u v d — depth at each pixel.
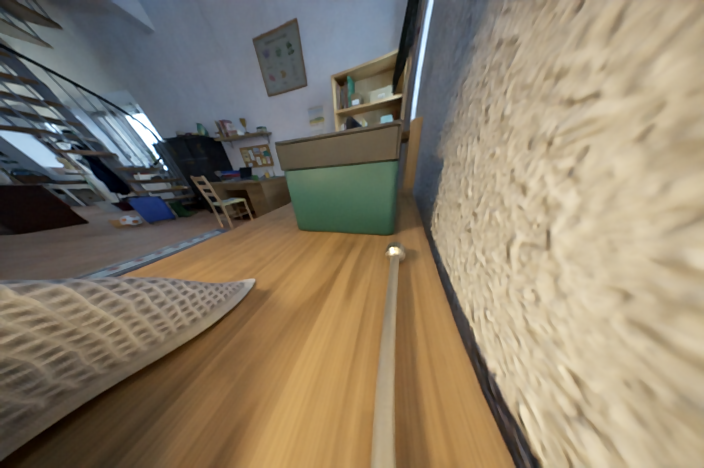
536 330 0.084
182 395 0.109
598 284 0.064
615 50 0.072
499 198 0.113
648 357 0.057
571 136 0.077
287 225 0.364
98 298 0.107
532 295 0.086
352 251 0.236
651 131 0.059
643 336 0.057
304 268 0.209
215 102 2.867
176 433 0.097
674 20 0.062
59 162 5.946
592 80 0.075
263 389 0.104
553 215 0.078
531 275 0.086
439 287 0.160
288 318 0.145
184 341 0.131
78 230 3.313
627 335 0.059
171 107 3.255
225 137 2.871
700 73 0.056
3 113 2.603
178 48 2.687
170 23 2.573
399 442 0.083
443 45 0.389
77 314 0.103
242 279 0.202
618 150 0.064
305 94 2.295
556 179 0.079
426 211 0.361
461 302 0.159
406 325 0.129
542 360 0.083
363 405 0.093
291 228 0.344
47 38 3.488
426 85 0.602
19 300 0.095
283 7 2.012
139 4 2.614
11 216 3.275
